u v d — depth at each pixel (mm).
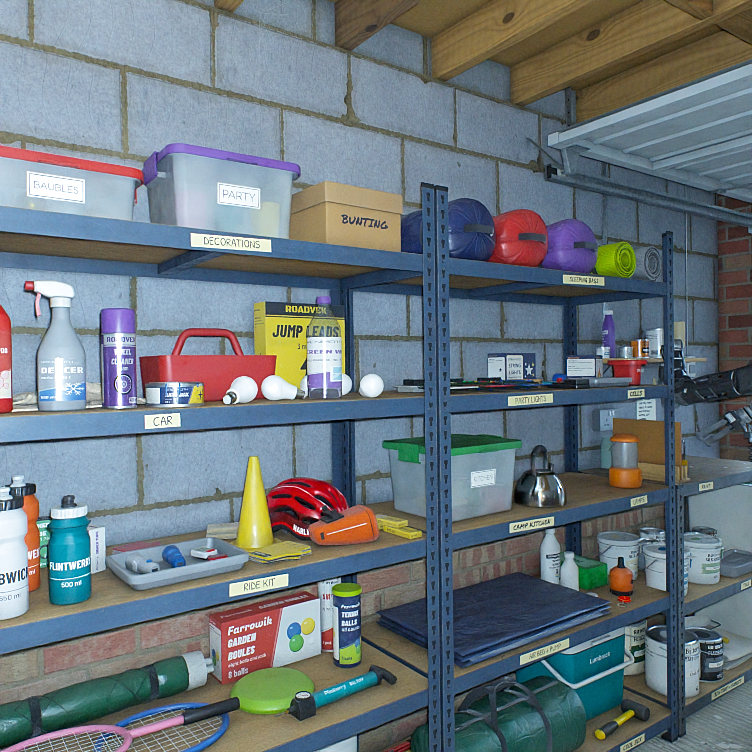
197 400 1376
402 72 2203
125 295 1681
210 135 1813
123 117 1678
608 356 2671
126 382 1307
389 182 2171
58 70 1590
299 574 1459
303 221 1650
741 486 2940
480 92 2455
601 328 2833
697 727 2421
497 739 1879
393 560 1611
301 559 1505
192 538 1705
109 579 1379
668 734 2356
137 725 1517
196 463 1789
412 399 1646
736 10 1883
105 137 1653
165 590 1305
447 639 1709
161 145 1734
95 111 1639
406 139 2213
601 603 2135
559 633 2006
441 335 1699
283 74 1944
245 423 1384
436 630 1688
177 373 1521
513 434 2514
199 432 1794
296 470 1968
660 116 2104
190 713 1485
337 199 1582
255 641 1761
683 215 3213
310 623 1863
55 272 1586
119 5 1673
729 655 2668
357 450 2096
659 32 2048
